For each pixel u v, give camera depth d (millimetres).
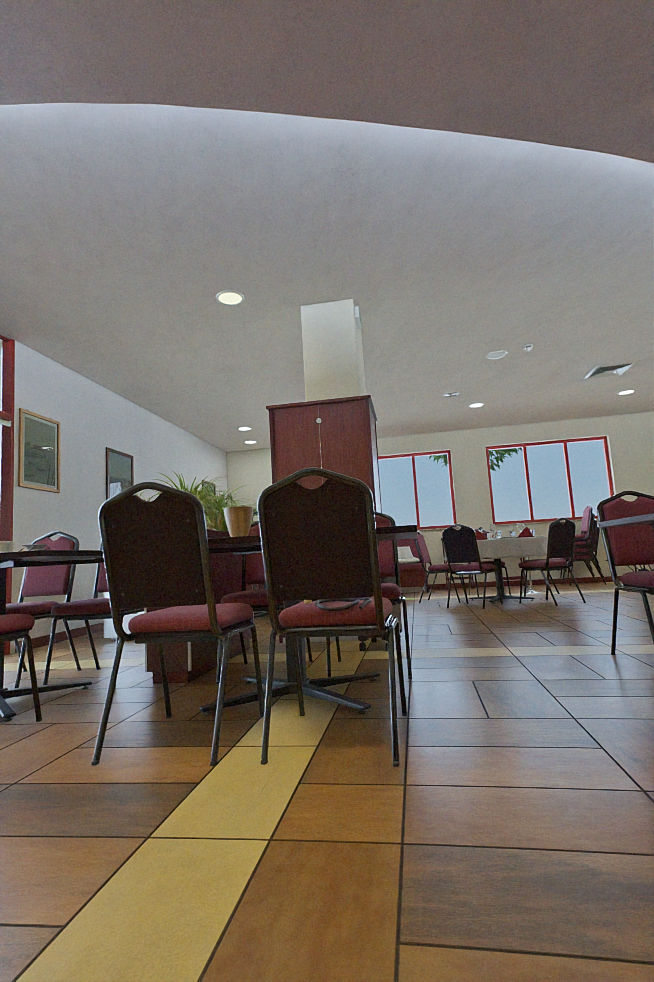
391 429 9187
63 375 5556
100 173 2930
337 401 4346
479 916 963
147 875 1149
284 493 1790
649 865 1091
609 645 3385
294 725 2097
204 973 873
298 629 1913
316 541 1789
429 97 2329
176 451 8075
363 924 957
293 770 1654
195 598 1876
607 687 2410
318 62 2139
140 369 5776
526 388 7285
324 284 4209
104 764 1812
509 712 2114
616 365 6569
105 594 4984
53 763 1858
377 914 981
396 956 883
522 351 5904
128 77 2161
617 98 2409
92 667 3657
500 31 2066
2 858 1264
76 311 4432
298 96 2283
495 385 7066
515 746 1753
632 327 5445
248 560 3423
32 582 3638
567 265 4161
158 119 2604
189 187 3066
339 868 1128
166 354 5409
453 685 2578
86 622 3466
